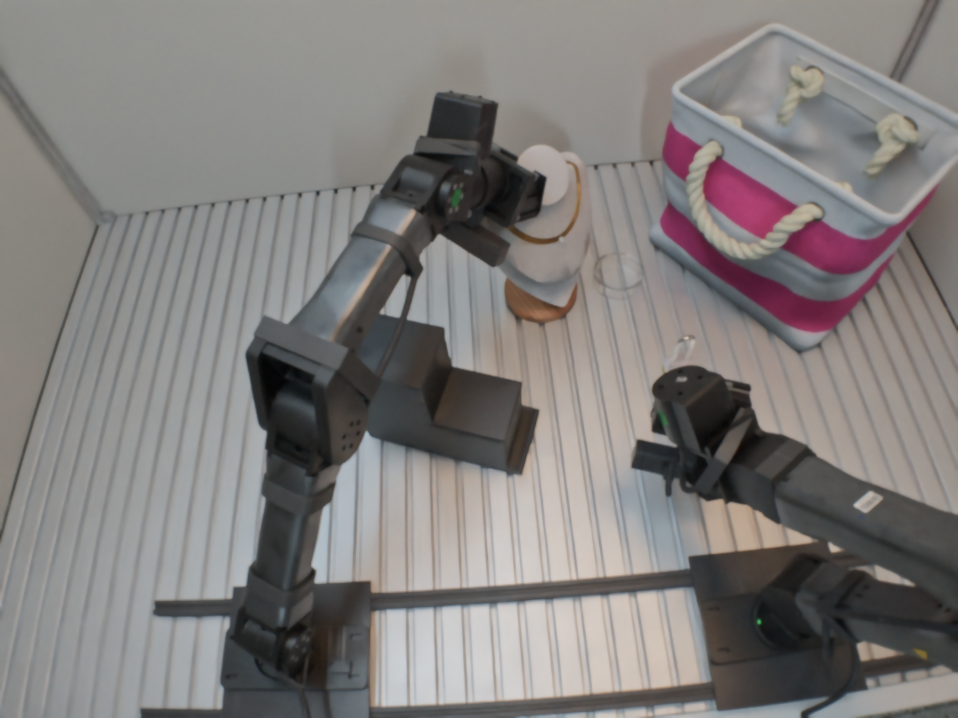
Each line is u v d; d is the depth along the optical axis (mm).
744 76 979
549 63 1012
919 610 480
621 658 758
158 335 1067
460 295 1064
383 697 764
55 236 1090
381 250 575
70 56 928
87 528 892
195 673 790
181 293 1112
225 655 756
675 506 853
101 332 1081
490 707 723
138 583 845
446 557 840
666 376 649
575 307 1035
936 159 830
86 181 1151
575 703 721
